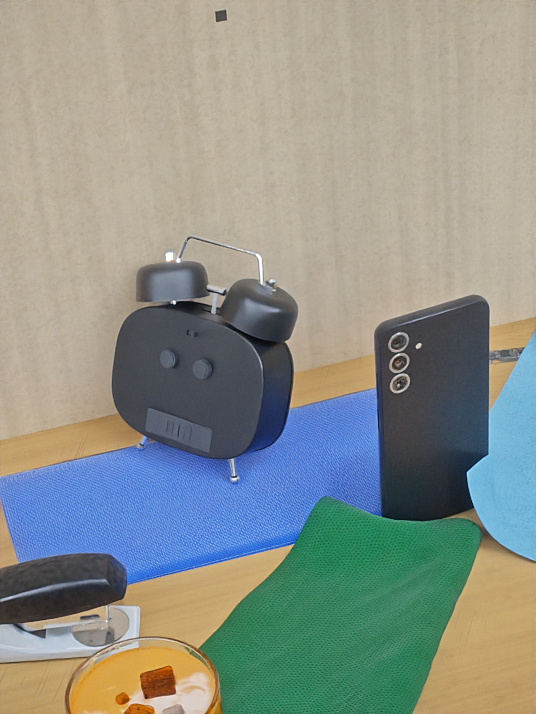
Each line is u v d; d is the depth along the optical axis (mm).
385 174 1239
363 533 1115
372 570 1103
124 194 1186
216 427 1172
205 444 1179
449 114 1228
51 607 1039
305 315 1283
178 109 1164
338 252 1262
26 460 1238
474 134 1242
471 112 1232
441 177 1254
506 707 1002
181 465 1215
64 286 1211
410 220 1266
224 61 1155
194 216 1211
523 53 1219
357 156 1224
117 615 1079
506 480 1170
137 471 1213
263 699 1020
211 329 1164
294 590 1096
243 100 1175
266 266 1250
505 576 1096
